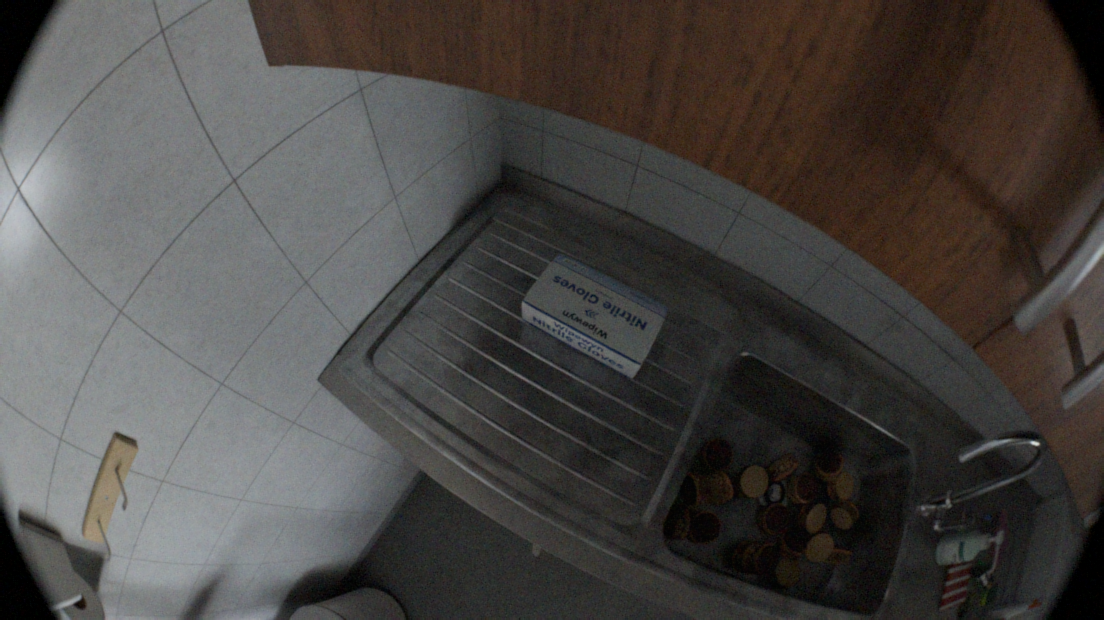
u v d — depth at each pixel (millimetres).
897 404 549
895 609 309
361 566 1046
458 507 1218
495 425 531
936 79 53
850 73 75
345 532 855
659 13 98
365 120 405
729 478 603
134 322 207
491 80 159
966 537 284
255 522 478
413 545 1121
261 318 393
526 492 478
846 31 65
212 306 311
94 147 100
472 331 615
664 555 431
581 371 587
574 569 1115
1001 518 316
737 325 638
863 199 104
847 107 85
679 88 119
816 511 565
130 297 196
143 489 227
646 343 543
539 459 510
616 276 686
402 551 1103
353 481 800
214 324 321
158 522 248
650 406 559
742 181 134
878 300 489
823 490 631
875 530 485
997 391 356
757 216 542
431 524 1173
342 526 826
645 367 595
